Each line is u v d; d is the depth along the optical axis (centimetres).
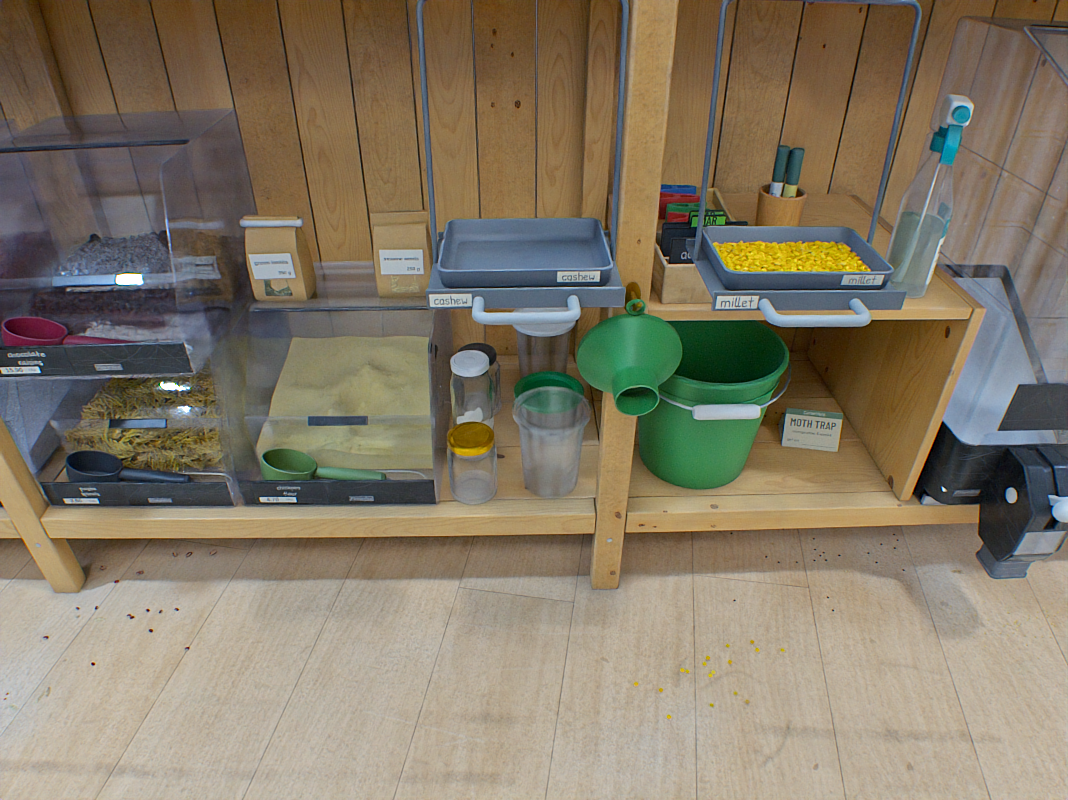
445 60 111.1
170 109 114.1
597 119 113.7
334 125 116.5
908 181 123.8
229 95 113.2
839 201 119.8
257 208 124.4
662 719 97.1
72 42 107.4
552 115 116.5
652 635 108.5
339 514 106.1
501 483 111.7
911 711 97.2
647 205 78.5
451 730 95.9
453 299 67.8
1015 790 87.4
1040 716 95.8
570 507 107.3
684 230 89.3
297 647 106.7
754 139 119.3
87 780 89.1
